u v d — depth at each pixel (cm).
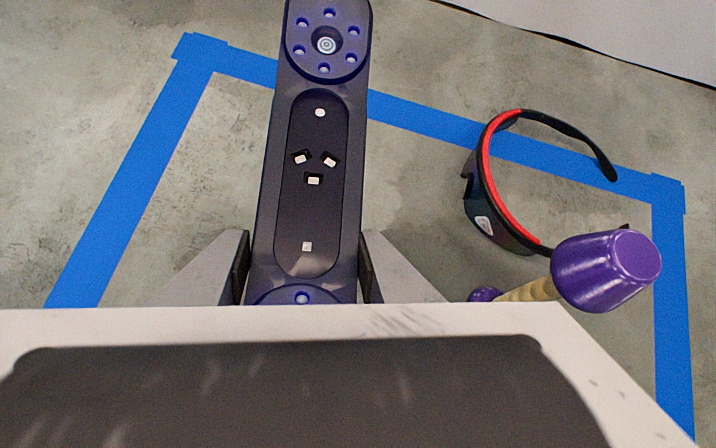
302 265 15.6
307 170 16.8
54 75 36.8
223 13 42.1
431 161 39.7
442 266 36.1
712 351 37.3
